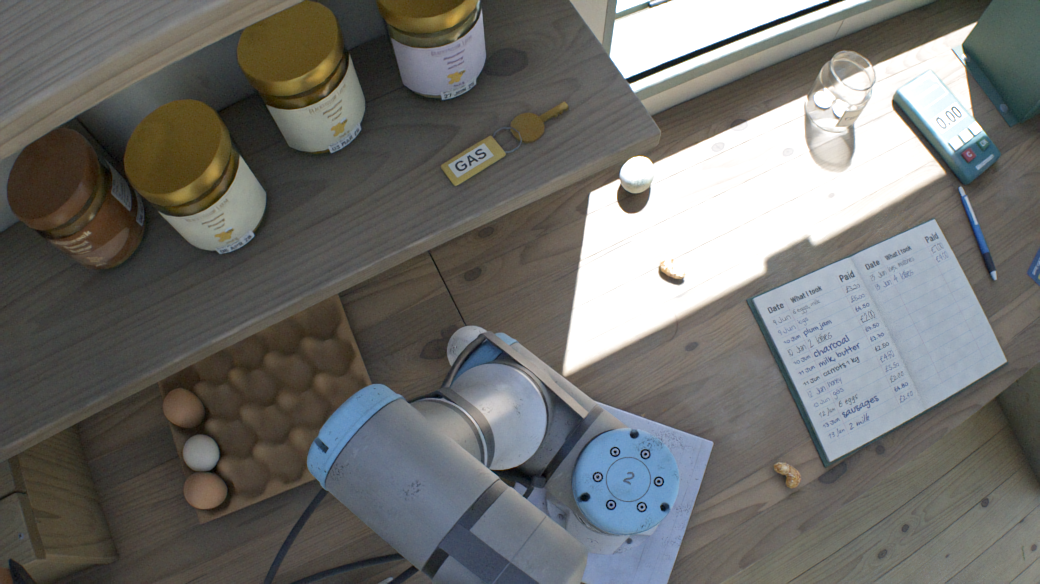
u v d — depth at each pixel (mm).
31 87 256
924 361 855
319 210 555
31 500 678
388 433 437
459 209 552
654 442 626
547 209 945
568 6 612
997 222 928
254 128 581
